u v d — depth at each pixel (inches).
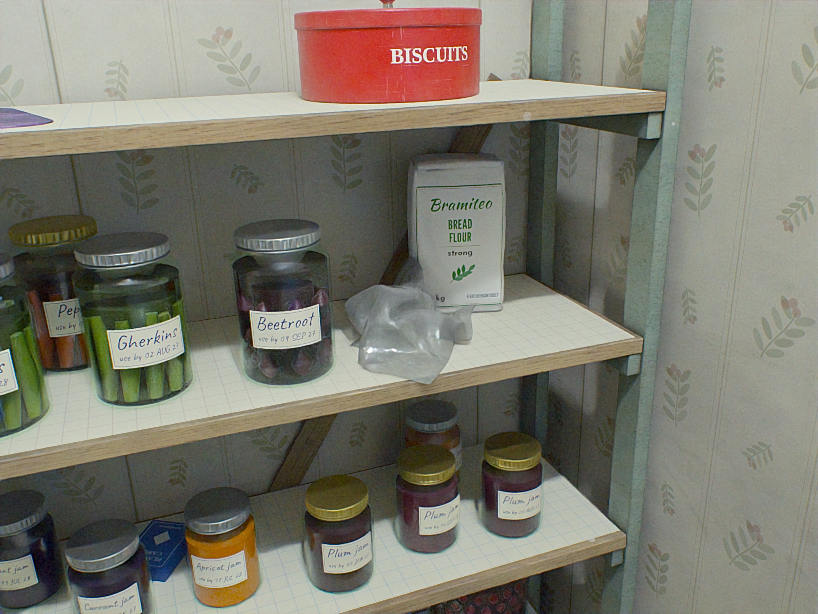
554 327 36.33
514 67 41.11
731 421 32.97
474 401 47.32
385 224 41.32
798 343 28.91
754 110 29.23
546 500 41.70
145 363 28.68
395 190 40.90
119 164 35.48
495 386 47.54
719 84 30.72
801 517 30.05
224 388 30.98
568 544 38.11
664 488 38.21
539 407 46.24
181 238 37.61
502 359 32.98
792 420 29.75
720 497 34.37
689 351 34.87
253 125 25.49
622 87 36.60
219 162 37.10
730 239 31.42
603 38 37.43
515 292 41.29
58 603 35.07
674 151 32.08
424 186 36.00
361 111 26.72
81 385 31.61
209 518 33.26
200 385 31.31
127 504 41.12
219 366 33.06
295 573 36.60
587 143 40.05
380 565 36.98
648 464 39.20
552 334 35.51
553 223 42.35
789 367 29.49
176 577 36.55
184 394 30.56
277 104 30.04
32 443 27.15
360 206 40.47
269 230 30.09
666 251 33.67
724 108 30.66
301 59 30.82
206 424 28.44
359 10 27.97
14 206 34.45
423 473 36.19
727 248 31.66
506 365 32.59
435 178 35.94
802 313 28.52
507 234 44.31
